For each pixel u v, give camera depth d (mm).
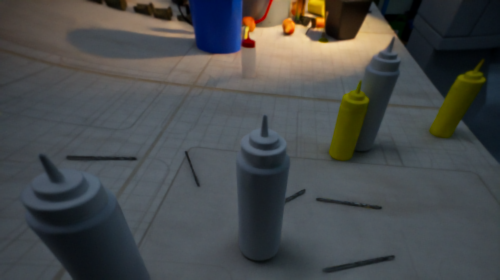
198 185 700
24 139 780
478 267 588
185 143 833
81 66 1132
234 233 605
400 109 1090
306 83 1213
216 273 533
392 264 577
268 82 1193
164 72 1179
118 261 372
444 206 713
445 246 621
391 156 859
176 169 745
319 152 851
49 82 1011
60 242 318
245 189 437
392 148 891
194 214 636
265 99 1080
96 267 357
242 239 530
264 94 1110
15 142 767
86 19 1490
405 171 809
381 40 1720
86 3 1648
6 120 828
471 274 574
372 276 553
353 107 721
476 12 1787
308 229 628
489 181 797
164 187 692
